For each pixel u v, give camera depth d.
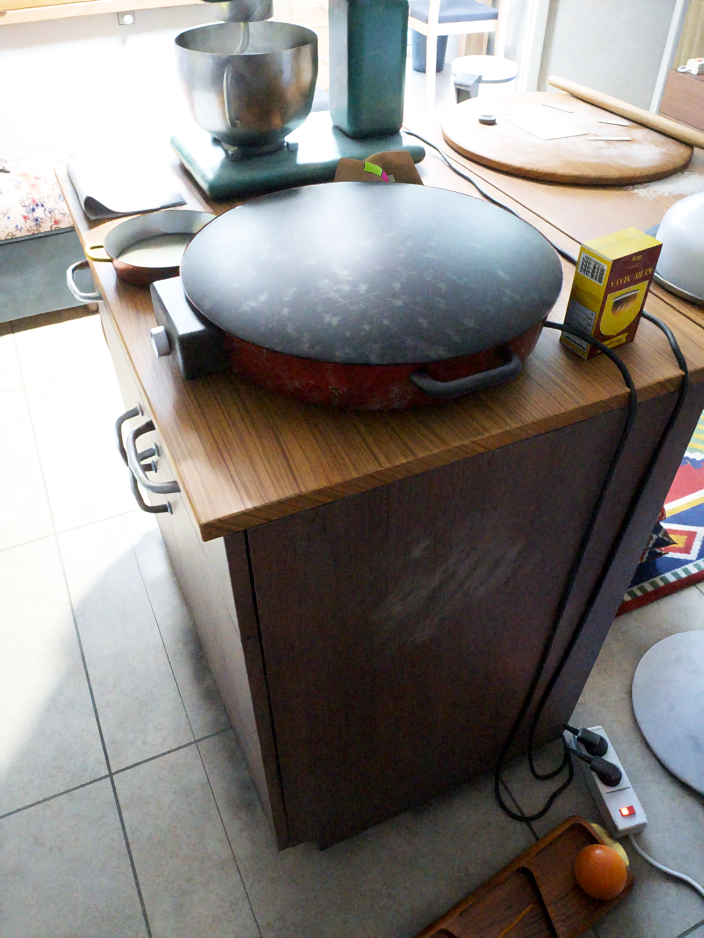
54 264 2.131
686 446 0.808
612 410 0.702
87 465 1.786
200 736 1.279
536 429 0.669
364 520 0.647
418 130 1.216
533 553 0.813
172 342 0.660
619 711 1.314
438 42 4.160
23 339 2.192
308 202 0.770
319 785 0.971
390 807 1.140
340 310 0.625
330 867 1.122
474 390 0.606
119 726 1.291
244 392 0.687
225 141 1.018
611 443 0.738
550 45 2.698
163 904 1.080
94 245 0.834
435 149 1.123
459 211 0.760
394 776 1.063
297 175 1.011
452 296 0.641
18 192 1.981
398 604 0.761
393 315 0.622
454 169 1.078
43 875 1.107
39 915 1.065
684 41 2.764
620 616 1.466
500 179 1.064
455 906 1.050
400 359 0.597
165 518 1.225
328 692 0.818
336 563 0.670
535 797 1.201
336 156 1.032
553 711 1.174
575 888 1.087
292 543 0.625
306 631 0.721
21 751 1.254
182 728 1.289
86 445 1.840
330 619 0.725
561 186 1.049
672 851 1.135
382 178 0.924
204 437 0.640
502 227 0.748
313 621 0.715
